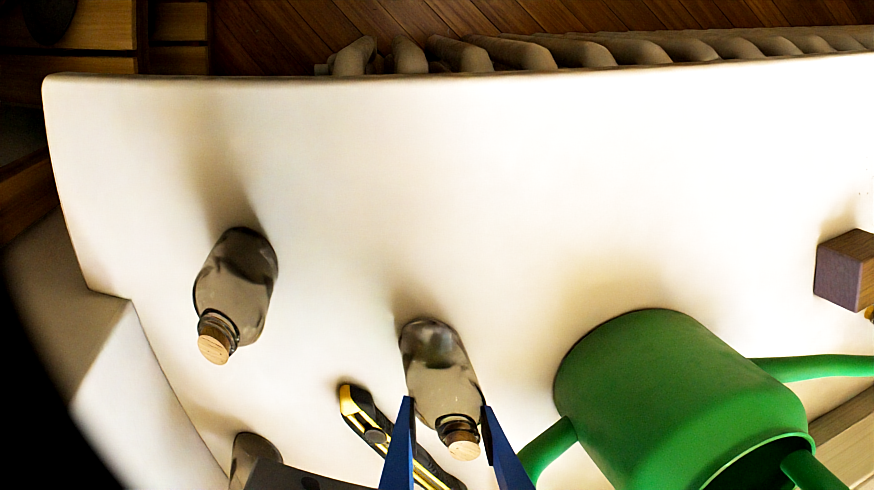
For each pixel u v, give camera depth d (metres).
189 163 0.176
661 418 0.210
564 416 0.255
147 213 0.154
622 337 0.279
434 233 0.250
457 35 1.033
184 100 0.178
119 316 0.114
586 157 0.297
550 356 0.279
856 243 0.383
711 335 0.294
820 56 0.396
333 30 0.895
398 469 0.113
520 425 0.264
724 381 0.230
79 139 0.128
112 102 0.148
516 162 0.276
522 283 0.274
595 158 0.300
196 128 0.181
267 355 0.184
